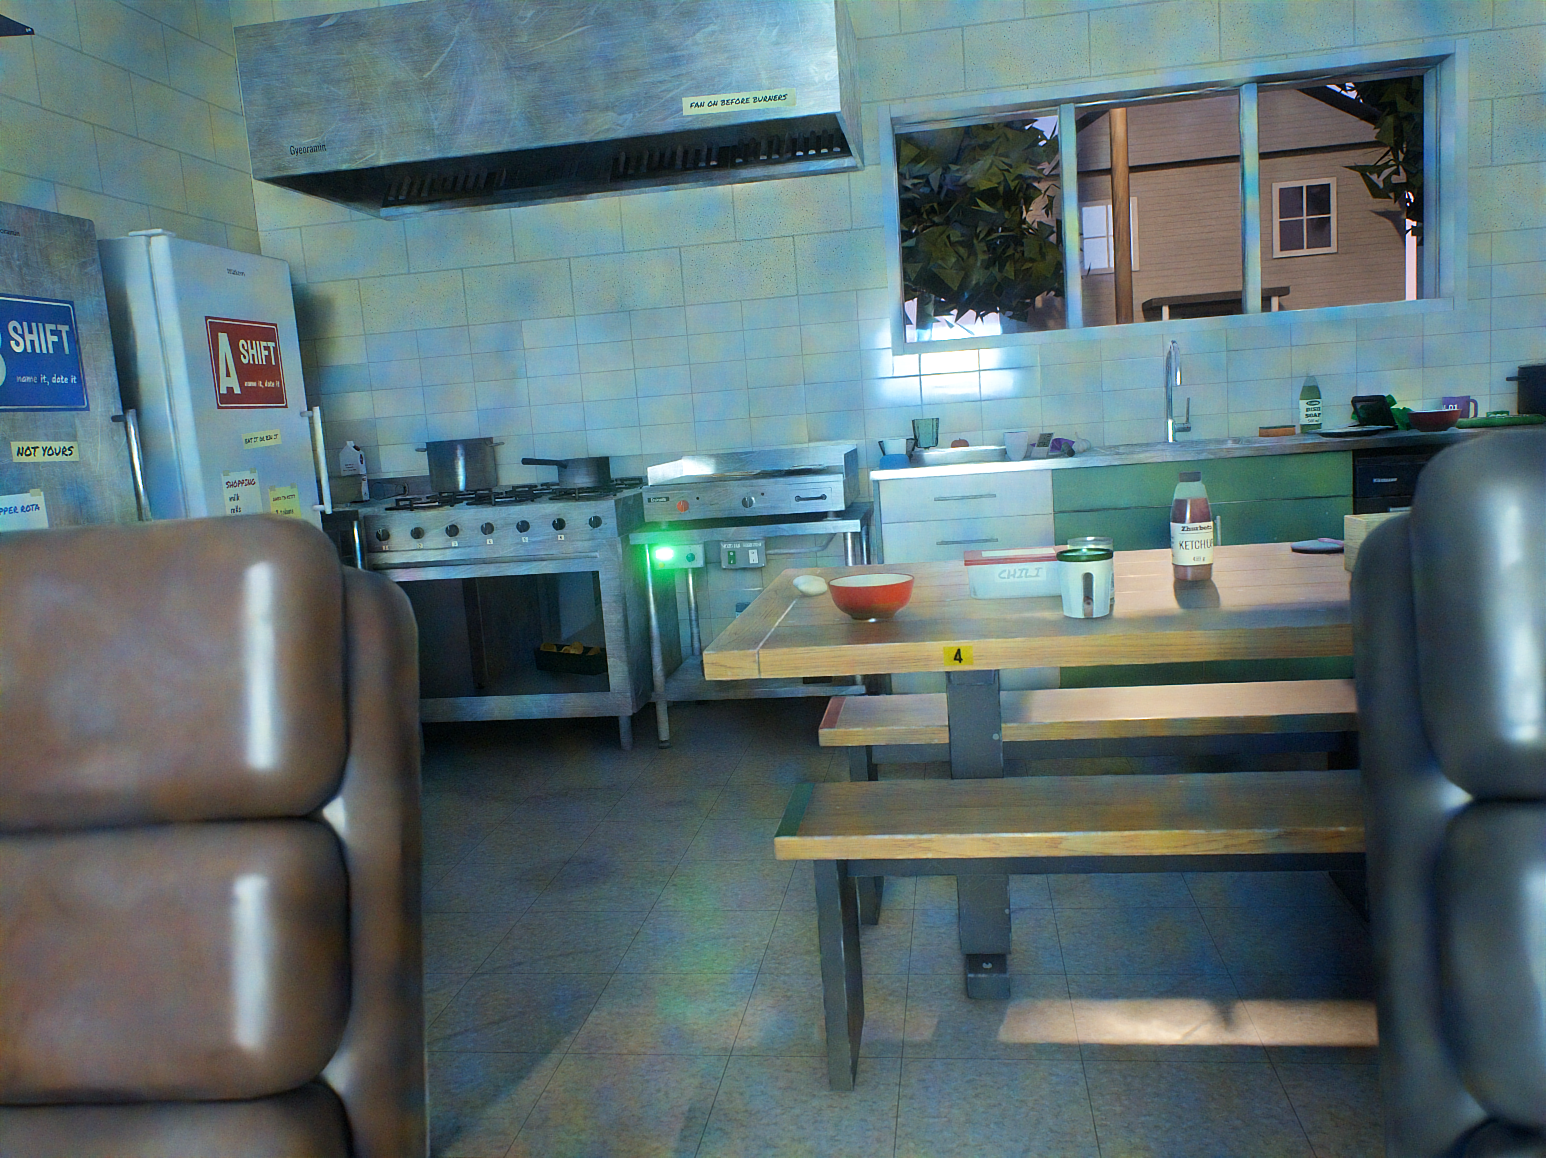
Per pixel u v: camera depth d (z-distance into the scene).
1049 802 1.963
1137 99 4.280
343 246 4.699
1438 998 0.713
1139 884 2.690
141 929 0.761
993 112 4.344
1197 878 2.699
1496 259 4.081
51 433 2.717
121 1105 0.775
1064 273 4.408
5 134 3.486
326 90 3.672
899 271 4.402
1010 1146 1.787
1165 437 4.233
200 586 0.793
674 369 4.571
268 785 0.784
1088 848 1.821
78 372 2.809
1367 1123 1.778
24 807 0.797
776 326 4.488
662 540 3.952
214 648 0.788
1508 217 4.057
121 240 3.170
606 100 3.548
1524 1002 0.625
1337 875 2.594
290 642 0.795
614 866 3.039
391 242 4.666
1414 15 4.008
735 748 4.032
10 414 2.602
